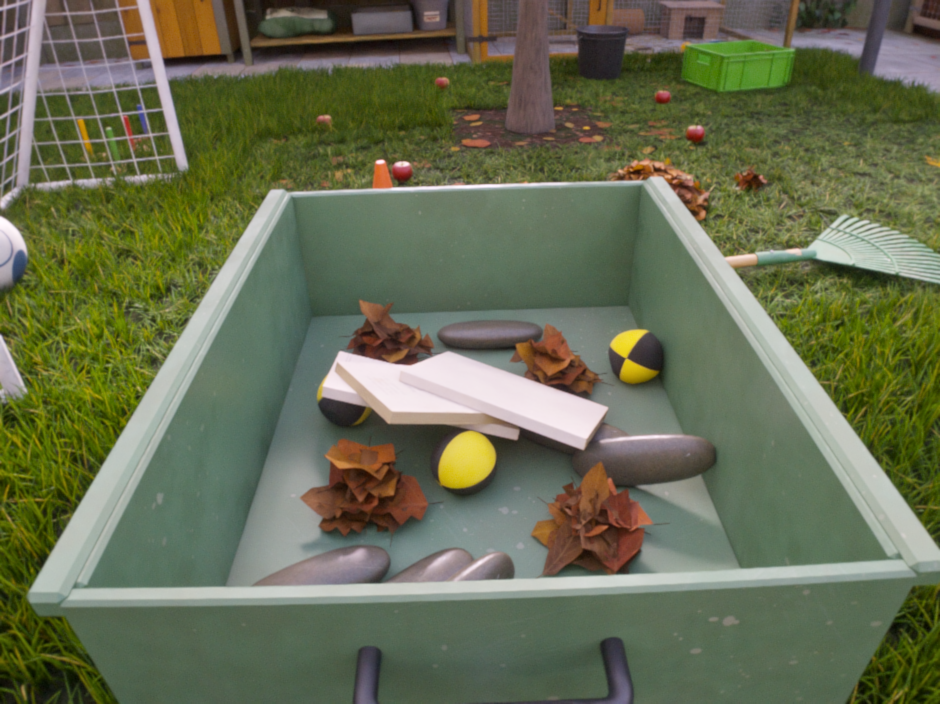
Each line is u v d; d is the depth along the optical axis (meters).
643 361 0.780
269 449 0.739
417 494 0.652
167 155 2.347
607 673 0.367
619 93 3.052
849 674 0.413
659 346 0.792
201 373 0.554
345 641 0.379
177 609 0.360
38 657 0.739
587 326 0.932
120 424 1.104
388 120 2.600
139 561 0.434
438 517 0.651
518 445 0.734
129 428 0.473
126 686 0.404
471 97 2.975
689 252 0.699
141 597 0.360
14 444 1.046
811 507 0.460
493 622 0.371
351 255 0.927
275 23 3.958
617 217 0.904
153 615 0.363
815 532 0.455
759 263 1.500
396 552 0.617
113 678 0.399
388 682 0.403
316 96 3.000
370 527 0.643
